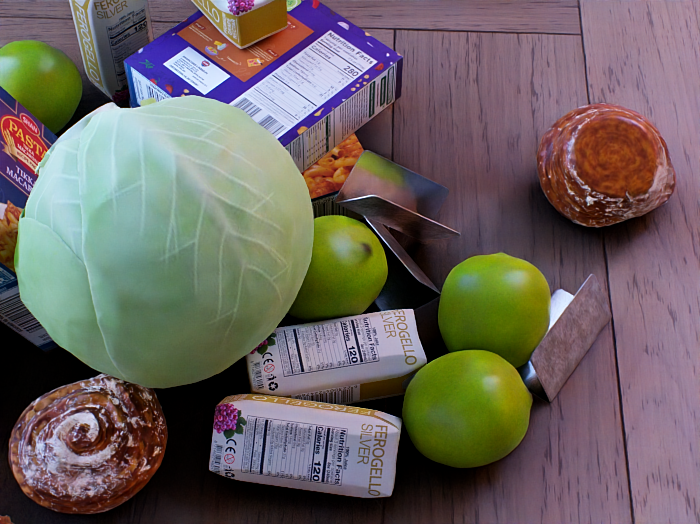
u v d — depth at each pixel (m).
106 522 0.702
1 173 0.727
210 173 0.625
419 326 0.781
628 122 0.794
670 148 0.871
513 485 0.717
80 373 0.760
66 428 0.667
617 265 0.811
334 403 0.734
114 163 0.623
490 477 0.720
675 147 0.872
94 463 0.659
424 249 0.818
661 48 0.931
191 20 0.839
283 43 0.826
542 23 0.946
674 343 0.775
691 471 0.723
